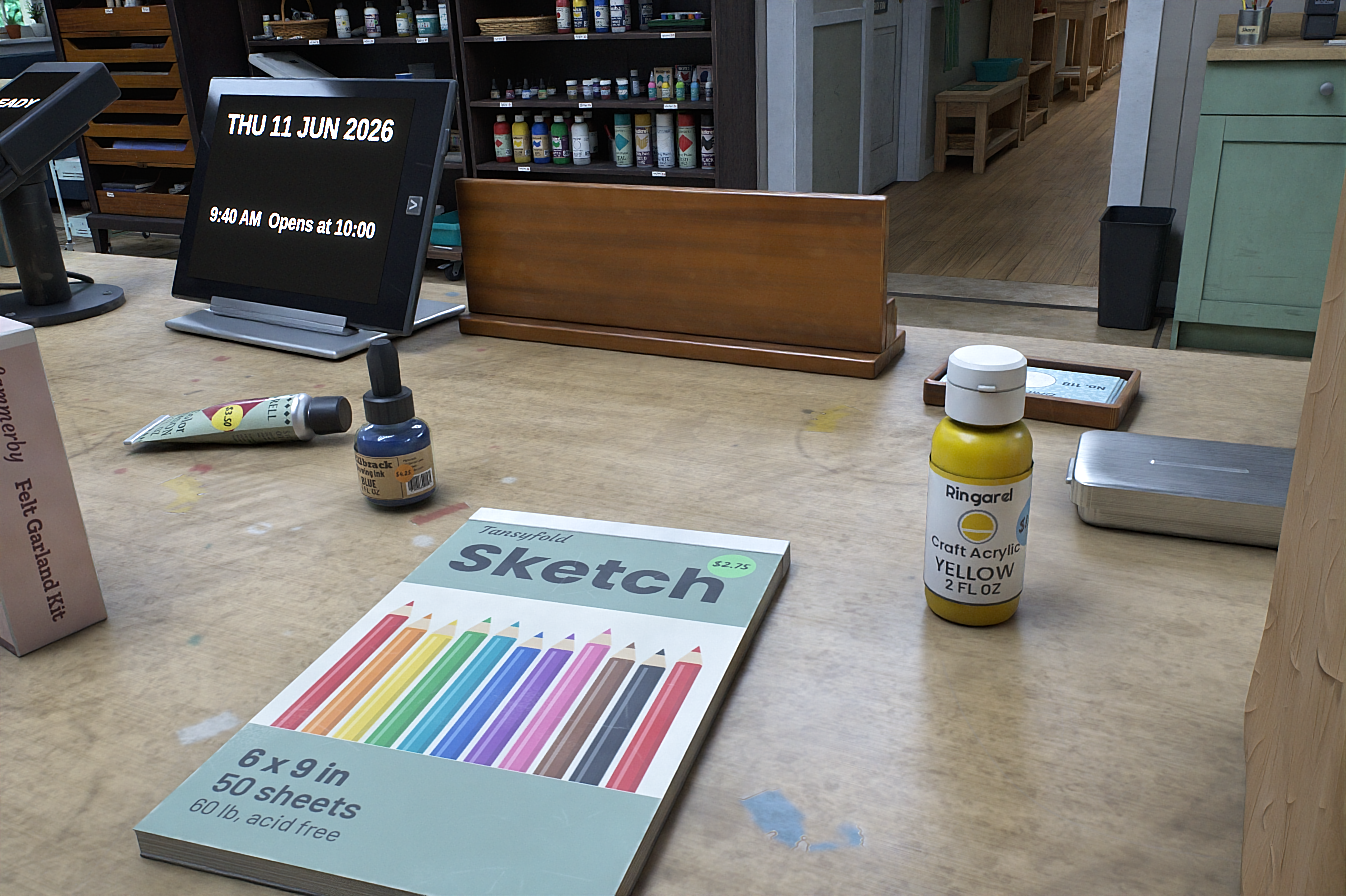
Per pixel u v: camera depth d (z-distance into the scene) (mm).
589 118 4649
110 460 611
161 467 599
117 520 540
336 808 328
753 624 421
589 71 4697
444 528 518
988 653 407
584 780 335
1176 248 3991
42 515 425
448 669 393
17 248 883
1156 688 383
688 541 473
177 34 4712
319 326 791
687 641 403
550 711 368
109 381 739
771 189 4548
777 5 4281
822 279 687
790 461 573
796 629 426
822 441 596
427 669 393
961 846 318
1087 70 9964
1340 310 277
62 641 440
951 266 4740
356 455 531
